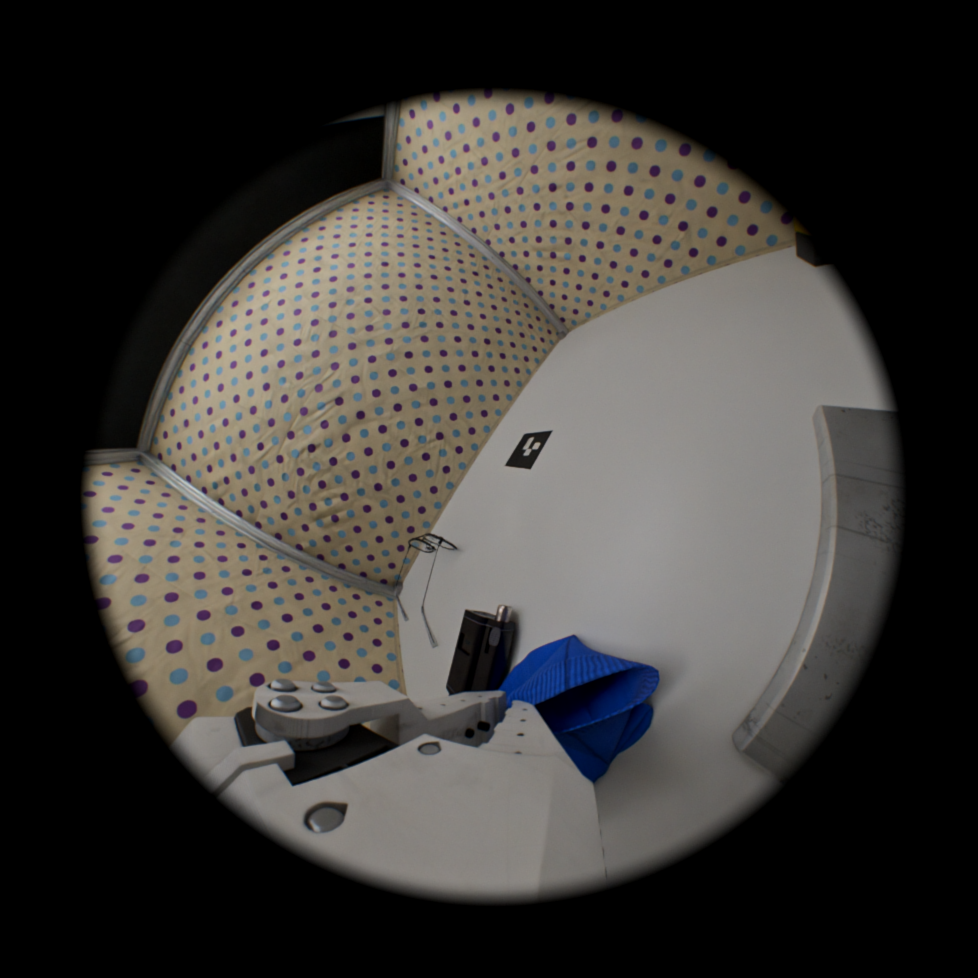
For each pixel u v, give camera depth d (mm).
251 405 143
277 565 185
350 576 284
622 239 111
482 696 52
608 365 186
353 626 208
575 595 102
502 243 204
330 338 183
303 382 185
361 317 195
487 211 135
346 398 231
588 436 162
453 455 348
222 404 109
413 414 294
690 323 97
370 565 313
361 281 165
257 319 97
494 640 102
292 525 224
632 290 192
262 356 129
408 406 286
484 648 103
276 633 109
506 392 366
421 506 341
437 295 238
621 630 71
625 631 69
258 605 114
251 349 112
